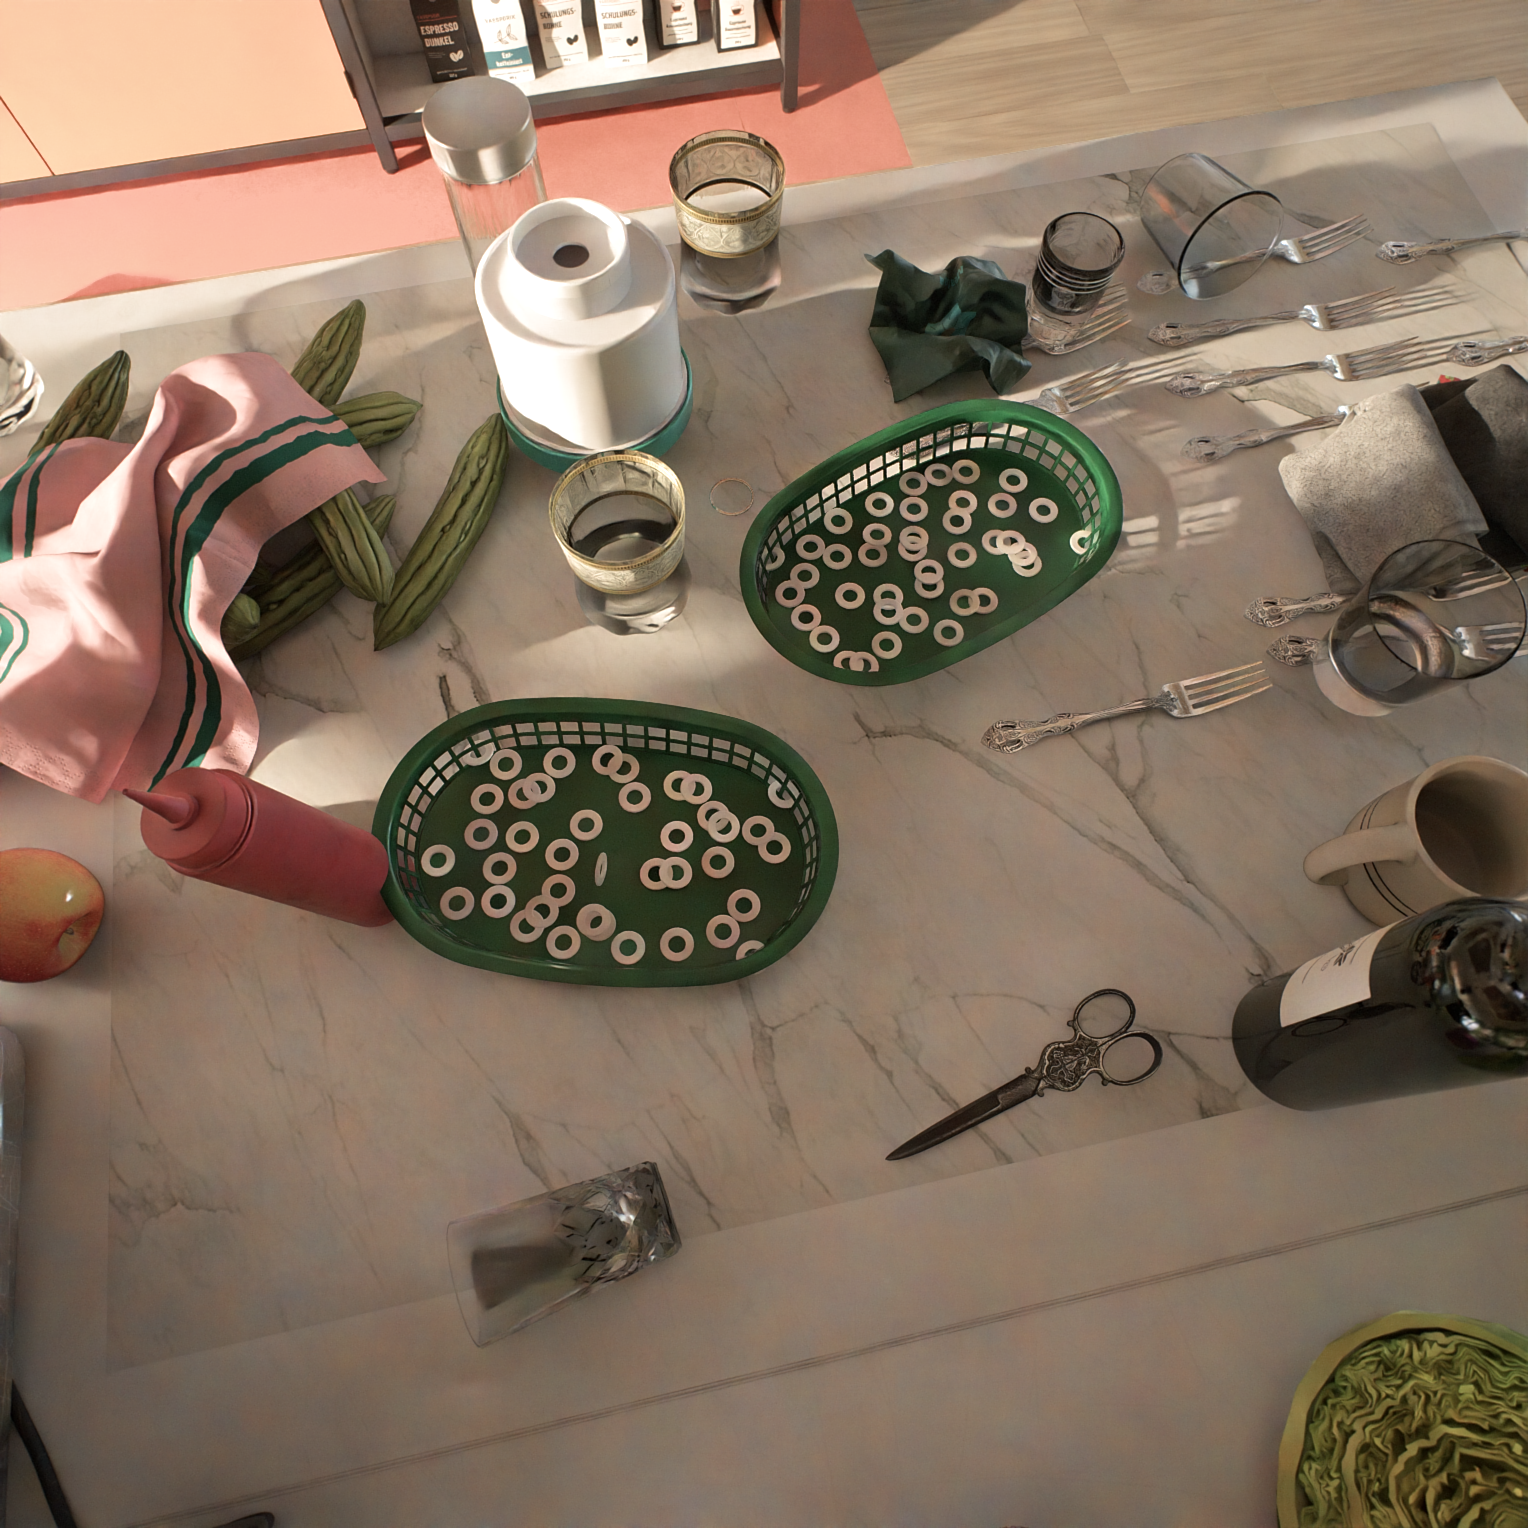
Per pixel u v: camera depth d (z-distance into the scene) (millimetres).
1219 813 671
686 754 681
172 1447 546
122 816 673
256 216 2095
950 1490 538
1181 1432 547
